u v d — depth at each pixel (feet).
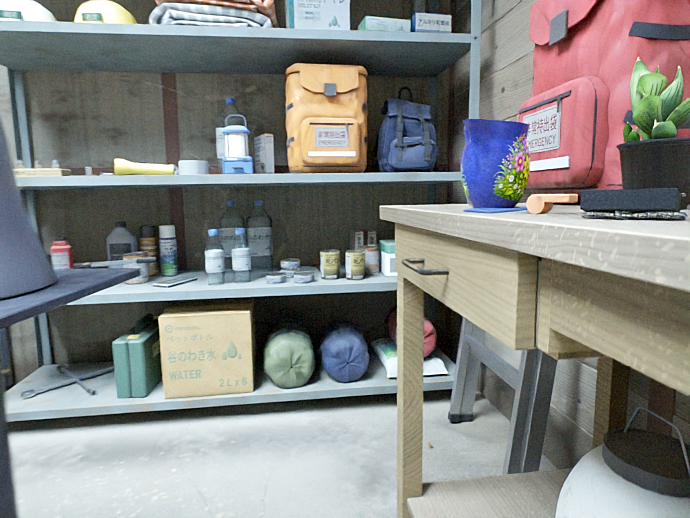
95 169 6.114
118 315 6.403
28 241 1.693
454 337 6.699
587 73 2.246
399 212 2.511
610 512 1.792
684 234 0.782
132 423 5.245
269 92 6.284
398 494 3.139
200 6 4.821
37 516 3.733
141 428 5.128
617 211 1.186
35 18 4.810
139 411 5.065
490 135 2.019
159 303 6.456
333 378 5.514
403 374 2.923
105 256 6.279
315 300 6.745
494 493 3.076
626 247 0.860
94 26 4.516
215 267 5.163
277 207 6.499
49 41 4.738
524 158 2.022
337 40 4.860
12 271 1.571
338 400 5.742
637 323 0.981
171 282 5.236
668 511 1.691
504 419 5.193
